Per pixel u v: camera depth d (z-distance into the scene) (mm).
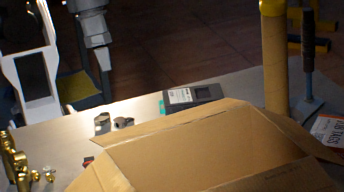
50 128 1823
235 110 1491
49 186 1615
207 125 1480
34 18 2125
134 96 3666
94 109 1884
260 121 1477
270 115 1485
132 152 1437
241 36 4139
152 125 1494
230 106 1501
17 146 1766
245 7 4478
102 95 3211
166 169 1487
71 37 4334
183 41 4152
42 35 4396
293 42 3925
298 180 1286
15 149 1597
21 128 1836
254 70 1984
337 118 1660
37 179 1632
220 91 1811
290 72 1957
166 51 4063
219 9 4488
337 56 3833
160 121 1514
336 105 1795
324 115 1675
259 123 1484
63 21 4547
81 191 1376
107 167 1370
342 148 1561
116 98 3665
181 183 1517
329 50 3890
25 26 2128
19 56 2132
